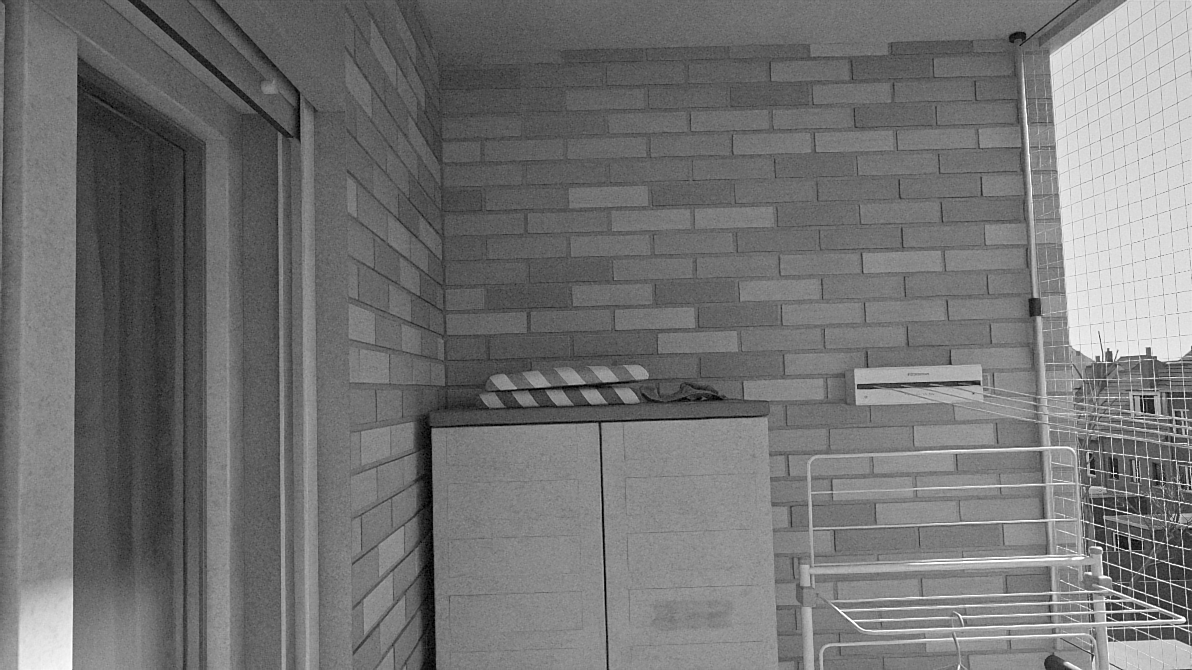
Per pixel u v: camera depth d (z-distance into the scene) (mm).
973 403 2161
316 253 1251
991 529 2140
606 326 2160
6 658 728
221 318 1190
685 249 2176
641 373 1784
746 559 1725
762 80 2208
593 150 2190
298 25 1057
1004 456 2152
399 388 1620
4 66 762
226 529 1171
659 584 1721
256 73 1073
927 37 2201
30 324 758
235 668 1178
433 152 2089
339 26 1247
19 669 730
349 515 1227
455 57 2201
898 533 2136
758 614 1718
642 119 2198
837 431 2151
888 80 2219
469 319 2156
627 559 1723
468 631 1707
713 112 2201
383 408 1457
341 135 1264
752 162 2194
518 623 1710
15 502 737
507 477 1730
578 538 1723
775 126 2202
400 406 1597
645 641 1713
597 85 2202
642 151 2192
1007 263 2186
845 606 2127
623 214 2180
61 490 796
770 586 1724
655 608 1716
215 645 1160
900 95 2211
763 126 2201
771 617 1720
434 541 1720
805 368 2160
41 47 786
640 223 2179
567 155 2193
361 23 1383
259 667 1211
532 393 1769
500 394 1775
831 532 2139
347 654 1214
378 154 1480
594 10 1984
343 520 1226
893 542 2135
